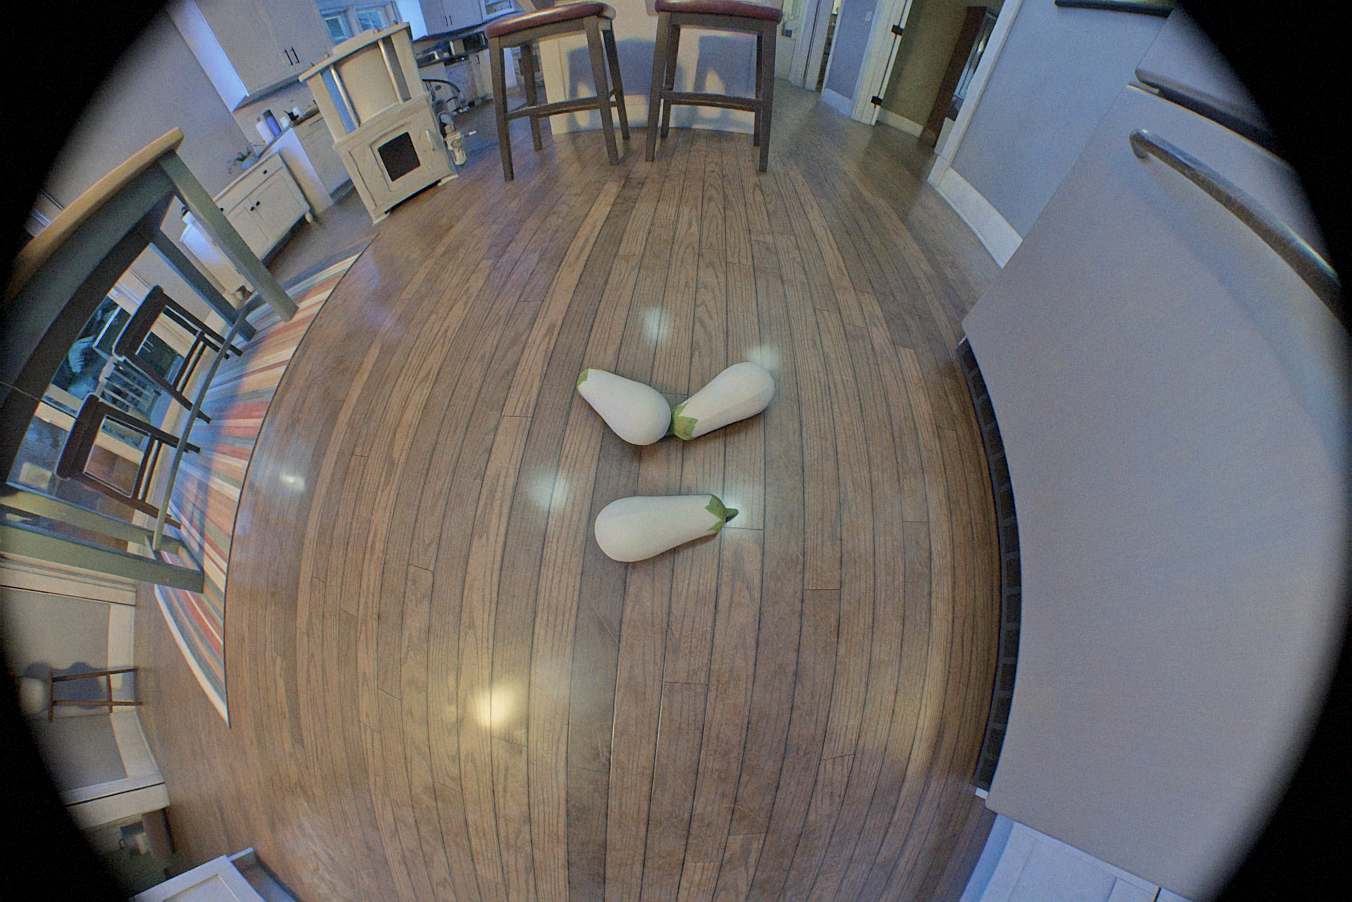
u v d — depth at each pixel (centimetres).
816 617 43.2
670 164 86.8
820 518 47.9
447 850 25.2
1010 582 39.3
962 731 34.3
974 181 79.3
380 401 54.1
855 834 29.1
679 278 63.6
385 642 39.3
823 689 39.6
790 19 186.2
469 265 67.4
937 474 50.5
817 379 55.9
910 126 185.0
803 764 35.5
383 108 44.8
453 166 101.8
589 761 35.8
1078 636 19.3
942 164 93.9
